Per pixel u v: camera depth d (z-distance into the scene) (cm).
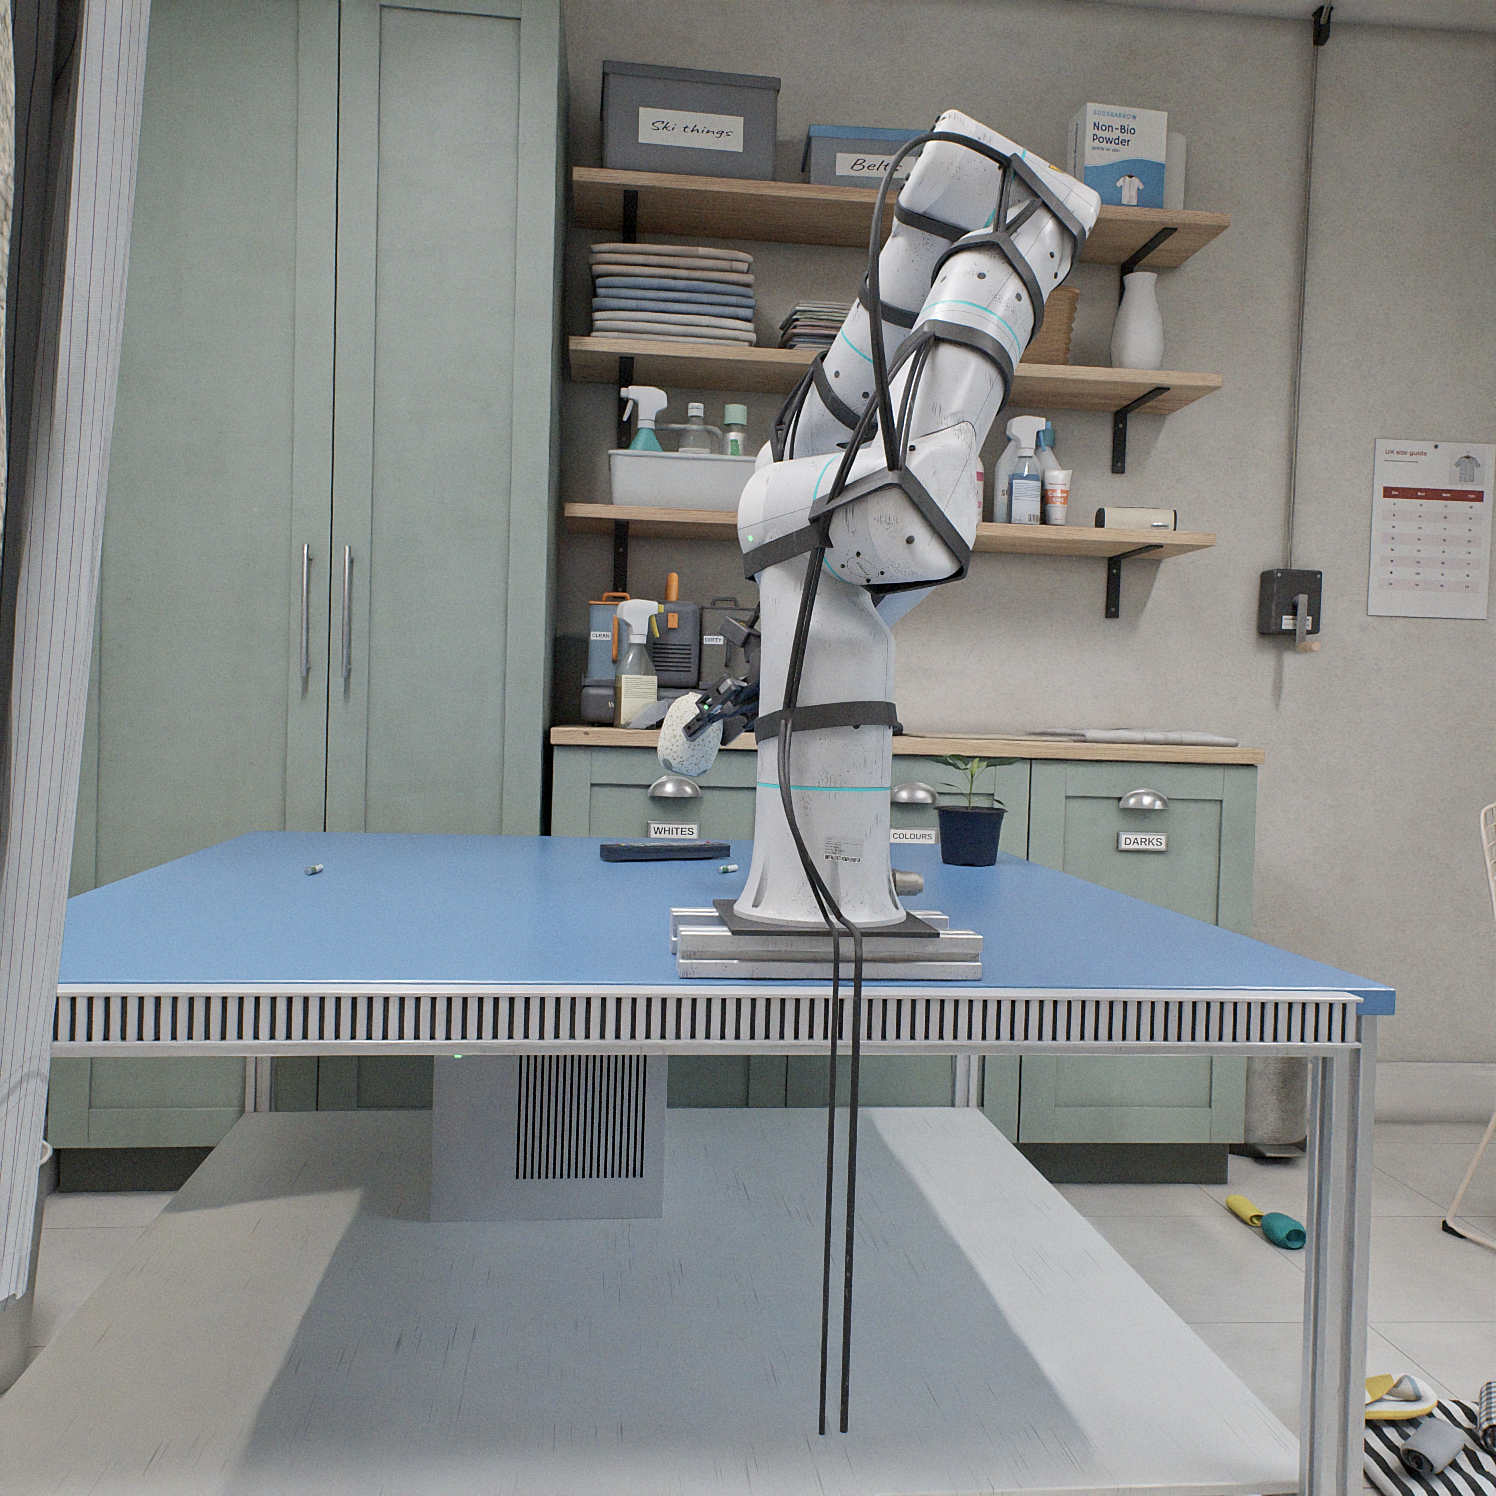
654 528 295.8
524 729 258.2
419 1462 128.3
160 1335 152.3
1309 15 322.2
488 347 256.2
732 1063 265.1
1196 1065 275.2
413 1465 127.8
